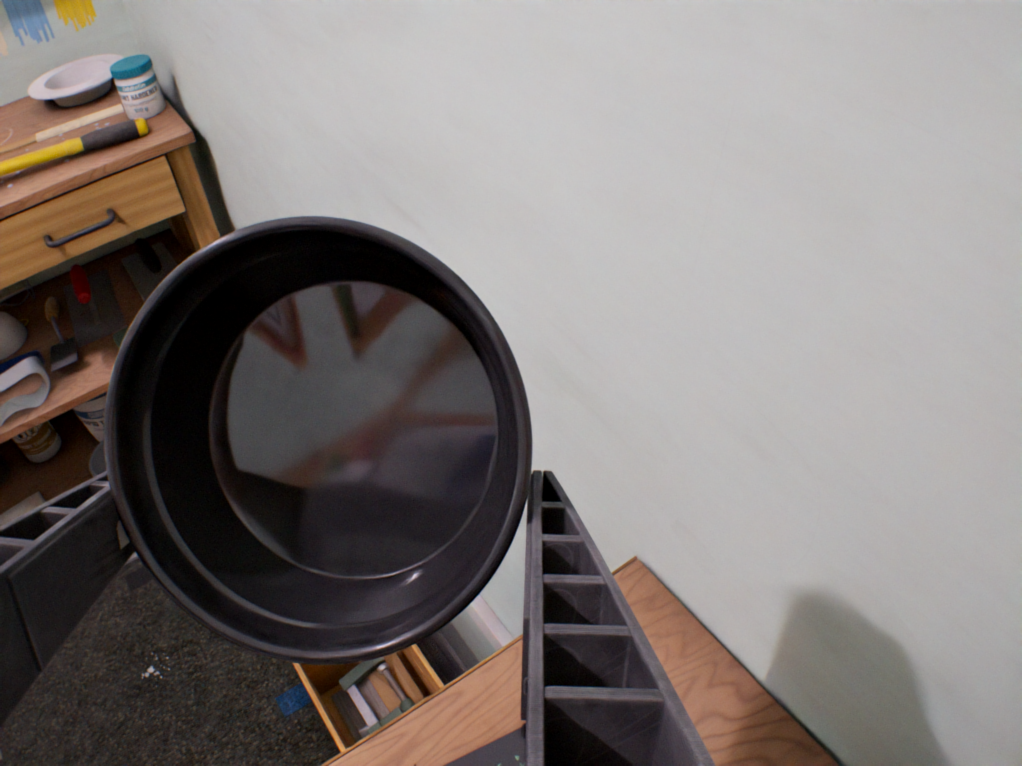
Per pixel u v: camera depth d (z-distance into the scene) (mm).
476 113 372
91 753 1200
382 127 483
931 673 264
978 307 188
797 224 231
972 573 227
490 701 384
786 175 226
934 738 277
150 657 1335
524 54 314
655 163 276
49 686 1292
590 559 122
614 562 483
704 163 254
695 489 357
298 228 137
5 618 111
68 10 1177
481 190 406
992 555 217
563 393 435
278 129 703
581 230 341
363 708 1190
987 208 173
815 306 240
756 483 313
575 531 133
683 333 310
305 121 619
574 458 463
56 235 994
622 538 456
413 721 378
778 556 322
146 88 1043
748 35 212
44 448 1519
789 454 285
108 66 1186
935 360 208
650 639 403
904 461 235
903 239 199
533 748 79
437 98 400
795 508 297
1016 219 167
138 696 1278
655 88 257
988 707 243
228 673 1309
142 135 1023
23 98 1210
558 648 102
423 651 1291
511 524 134
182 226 1473
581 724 89
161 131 1035
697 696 378
